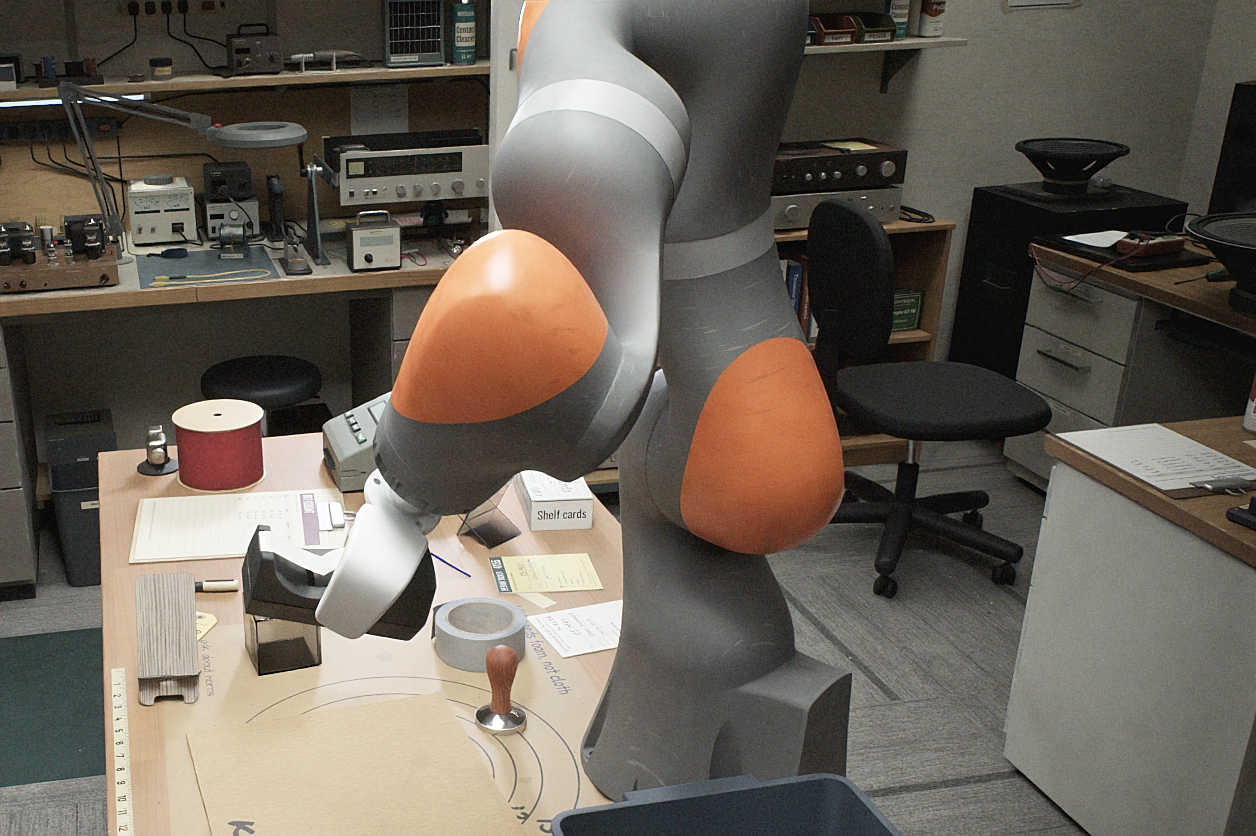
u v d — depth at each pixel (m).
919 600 3.541
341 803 1.391
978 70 4.261
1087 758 2.587
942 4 4.024
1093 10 4.252
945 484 4.226
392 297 3.492
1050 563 2.640
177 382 4.198
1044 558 2.656
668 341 1.195
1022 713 2.769
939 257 4.150
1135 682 2.441
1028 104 4.333
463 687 1.598
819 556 3.794
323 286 3.416
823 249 3.514
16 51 3.760
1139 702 2.436
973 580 3.634
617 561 1.891
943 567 3.709
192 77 3.695
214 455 2.133
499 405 0.864
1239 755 2.221
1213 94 4.360
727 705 1.315
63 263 3.378
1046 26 4.245
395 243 3.417
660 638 1.327
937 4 4.021
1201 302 3.381
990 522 3.963
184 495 2.153
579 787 1.411
